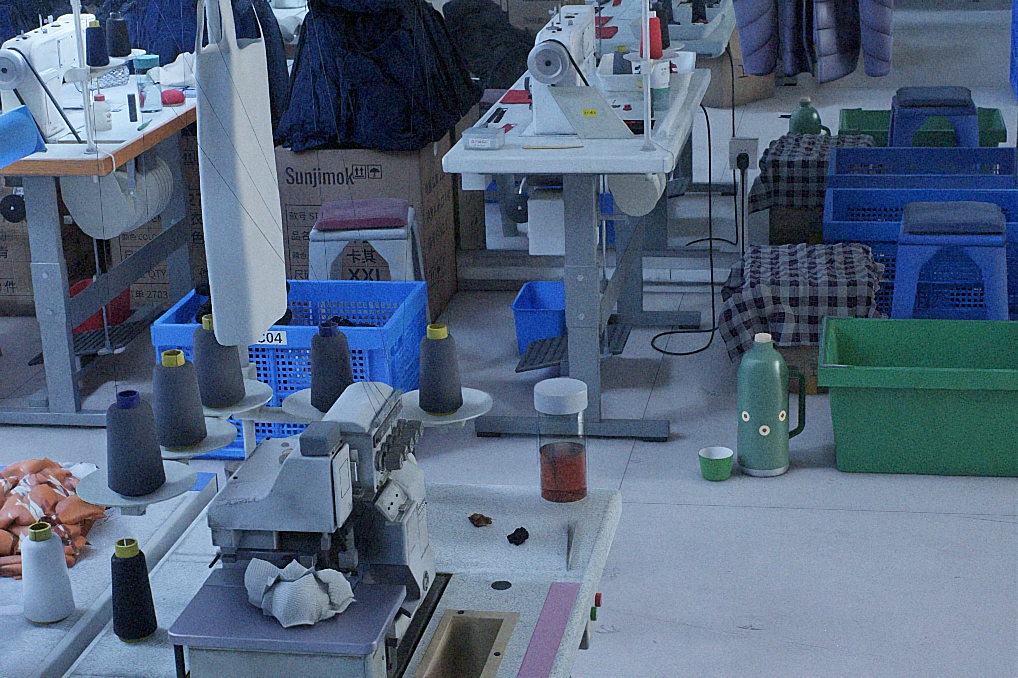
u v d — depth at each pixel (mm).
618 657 3713
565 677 2086
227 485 2127
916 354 4781
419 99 5727
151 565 2420
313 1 5779
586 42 4872
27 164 4745
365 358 4884
